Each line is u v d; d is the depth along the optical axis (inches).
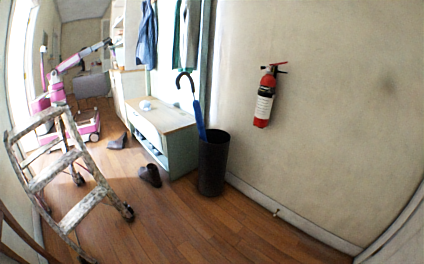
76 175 35.68
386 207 14.52
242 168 42.57
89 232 26.23
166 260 25.22
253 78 32.02
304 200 30.50
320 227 27.95
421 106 6.54
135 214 34.62
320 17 17.72
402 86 10.11
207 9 31.71
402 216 8.83
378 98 15.00
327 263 21.34
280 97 28.94
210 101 43.99
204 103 44.52
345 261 19.51
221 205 40.26
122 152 58.08
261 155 36.59
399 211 10.85
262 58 28.91
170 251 27.31
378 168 16.76
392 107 13.02
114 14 61.74
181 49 36.64
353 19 13.35
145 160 55.25
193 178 49.27
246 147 39.36
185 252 27.53
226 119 41.60
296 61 24.22
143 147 62.77
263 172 37.53
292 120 28.47
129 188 42.24
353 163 20.86
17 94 31.19
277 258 25.90
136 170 49.83
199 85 40.49
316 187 27.69
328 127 23.42
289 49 24.31
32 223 15.60
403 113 11.11
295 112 27.54
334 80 20.34
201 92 42.01
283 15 22.31
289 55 24.75
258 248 28.73
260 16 25.53
